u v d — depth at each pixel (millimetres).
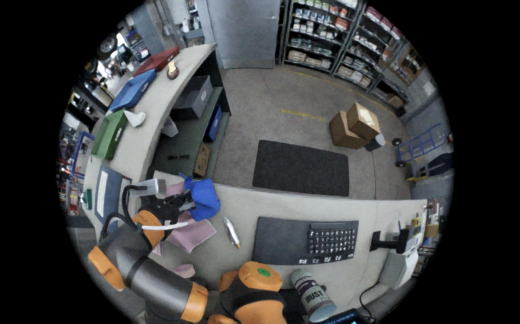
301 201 373
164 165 845
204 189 360
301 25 1035
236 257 326
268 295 126
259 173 1329
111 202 256
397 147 1399
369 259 291
